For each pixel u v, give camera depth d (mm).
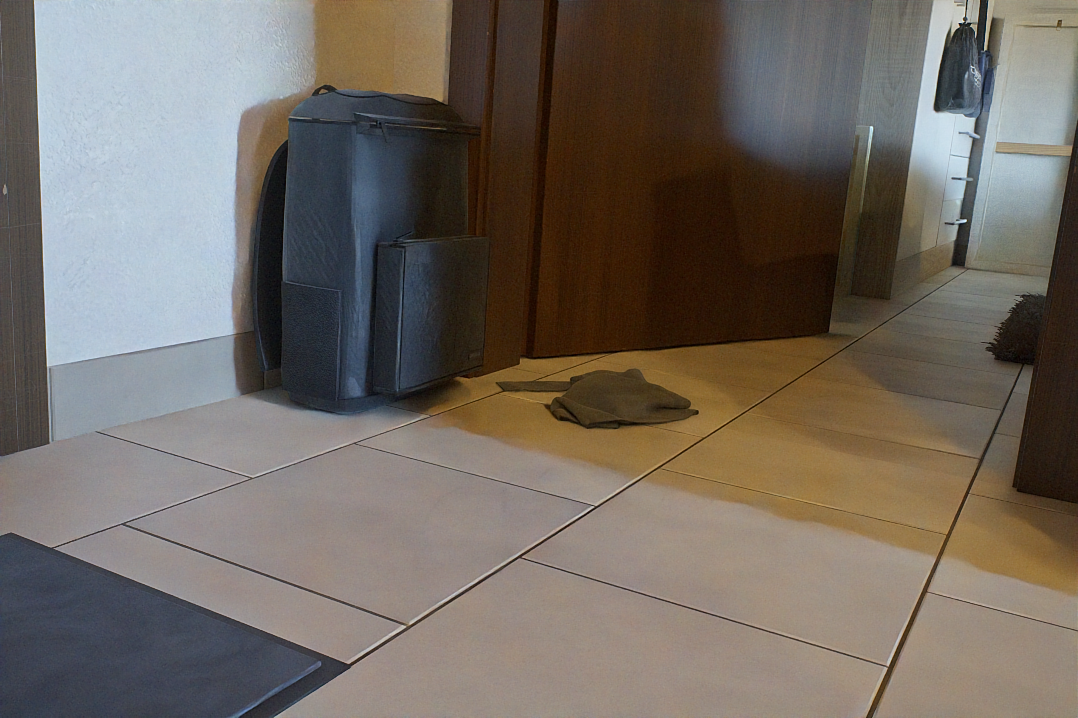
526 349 1810
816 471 1275
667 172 1889
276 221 1407
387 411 1407
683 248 1956
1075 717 734
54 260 1151
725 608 870
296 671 706
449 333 1405
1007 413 1660
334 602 830
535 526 1025
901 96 2874
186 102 1278
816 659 792
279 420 1328
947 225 3862
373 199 1298
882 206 2945
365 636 778
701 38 1869
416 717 675
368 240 1301
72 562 862
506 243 1655
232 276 1395
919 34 2827
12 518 952
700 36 1866
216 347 1379
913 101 2861
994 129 4025
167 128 1259
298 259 1321
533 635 798
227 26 1316
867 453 1371
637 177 1848
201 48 1285
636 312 1918
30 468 1086
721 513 1101
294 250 1322
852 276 3004
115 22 1170
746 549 1005
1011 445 1464
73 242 1169
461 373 1461
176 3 1240
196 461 1151
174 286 1309
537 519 1045
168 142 1264
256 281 1382
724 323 2070
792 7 1992
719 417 1503
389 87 1628
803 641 824
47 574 825
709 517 1086
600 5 1718
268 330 1393
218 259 1368
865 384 1803
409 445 1261
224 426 1285
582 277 1822
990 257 4110
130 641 730
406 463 1192
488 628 804
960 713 728
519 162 1649
